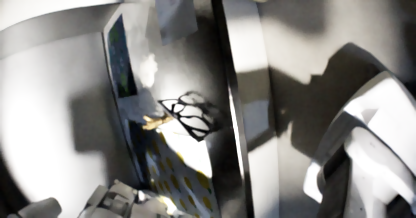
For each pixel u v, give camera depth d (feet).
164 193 2.187
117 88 2.473
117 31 1.993
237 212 1.207
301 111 3.294
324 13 2.488
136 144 2.437
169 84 1.397
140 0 1.431
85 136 2.449
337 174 1.364
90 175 2.473
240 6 3.029
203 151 1.283
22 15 1.049
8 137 1.584
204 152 1.278
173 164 1.711
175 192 1.898
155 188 2.408
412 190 0.877
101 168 2.597
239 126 1.035
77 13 1.578
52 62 2.078
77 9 1.488
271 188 3.857
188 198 1.701
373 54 2.087
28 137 1.841
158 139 1.805
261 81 3.426
